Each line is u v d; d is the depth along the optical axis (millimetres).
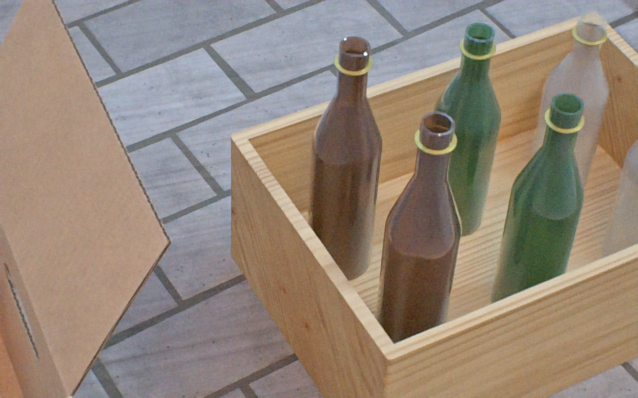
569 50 1443
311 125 1326
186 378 1310
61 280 1005
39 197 1045
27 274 1044
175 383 1305
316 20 1663
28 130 1070
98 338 957
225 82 1584
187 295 1376
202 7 1670
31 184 1057
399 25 1666
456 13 1685
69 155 1019
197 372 1315
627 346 1322
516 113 1470
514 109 1464
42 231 1035
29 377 1194
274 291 1327
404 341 1145
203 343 1337
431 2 1696
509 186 1444
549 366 1273
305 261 1228
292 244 1243
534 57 1423
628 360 1342
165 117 1542
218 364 1322
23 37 1094
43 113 1056
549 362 1268
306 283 1243
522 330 1206
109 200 970
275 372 1319
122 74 1588
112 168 972
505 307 1174
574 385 1323
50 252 1022
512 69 1418
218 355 1329
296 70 1603
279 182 1358
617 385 1324
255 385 1308
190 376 1311
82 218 994
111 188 970
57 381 1012
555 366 1278
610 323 1275
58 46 1050
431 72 1367
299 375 1317
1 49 1120
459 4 1696
